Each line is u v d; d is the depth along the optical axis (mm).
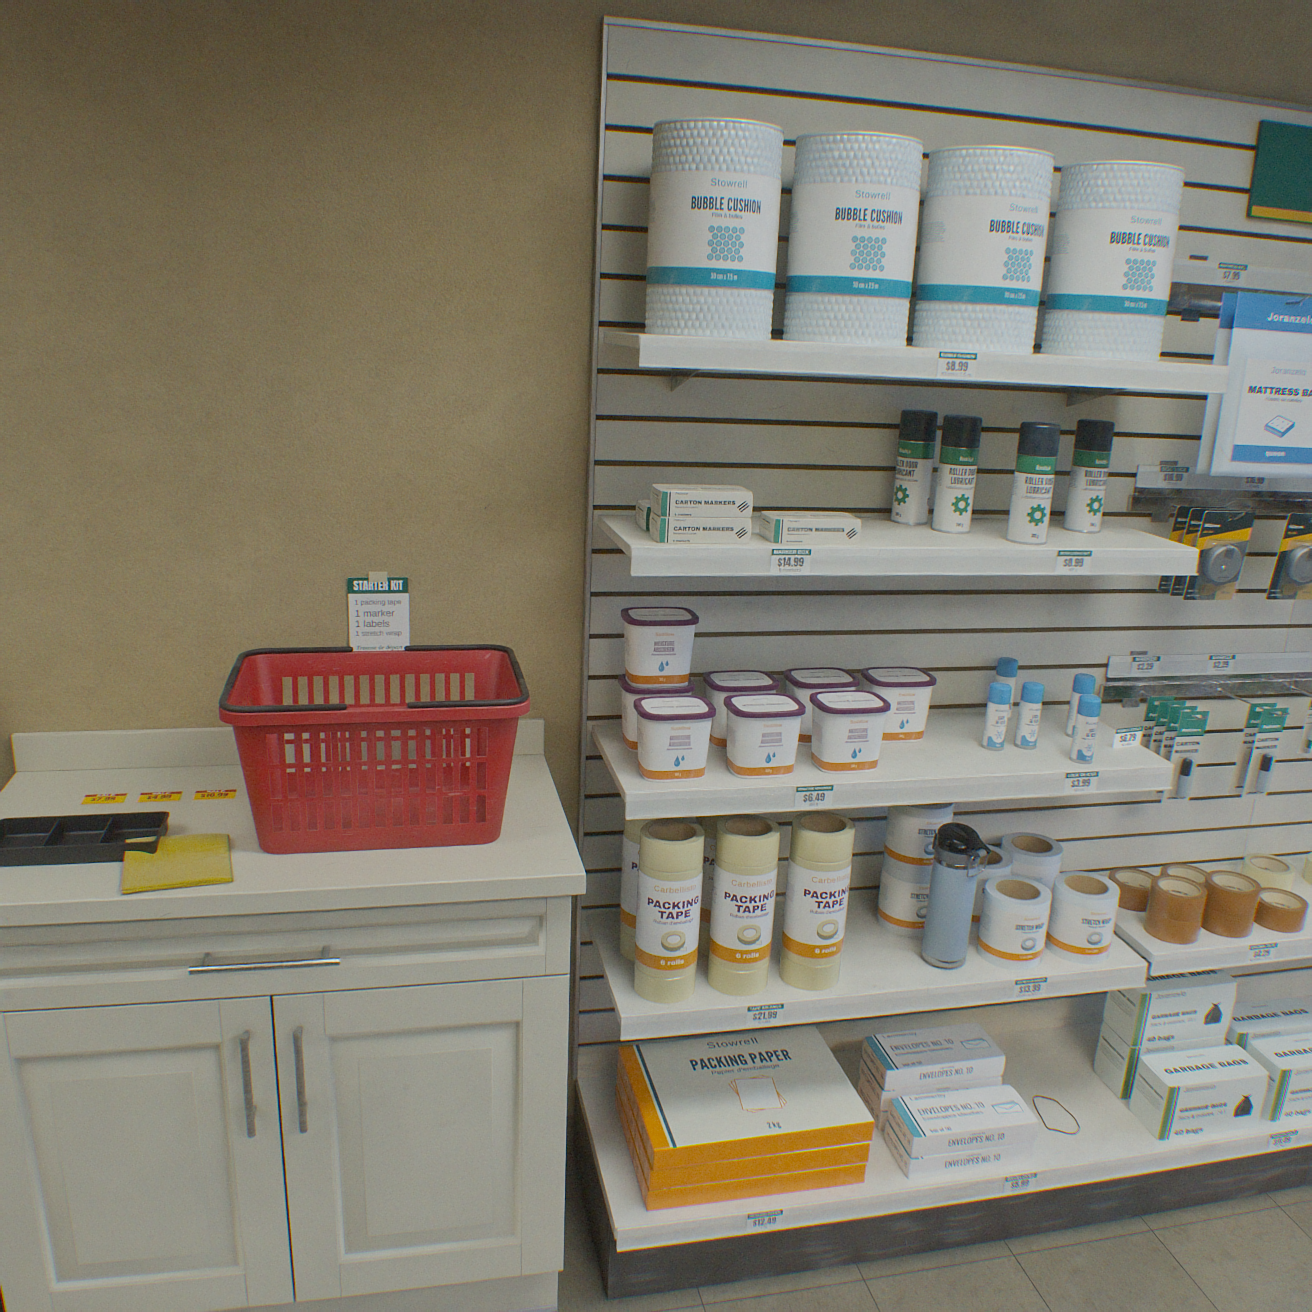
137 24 1649
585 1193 2228
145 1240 1698
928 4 1891
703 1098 2057
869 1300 2035
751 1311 2002
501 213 1839
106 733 1913
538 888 1644
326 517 1911
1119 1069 2300
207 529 1874
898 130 1921
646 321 1768
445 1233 1816
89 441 1796
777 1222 1989
